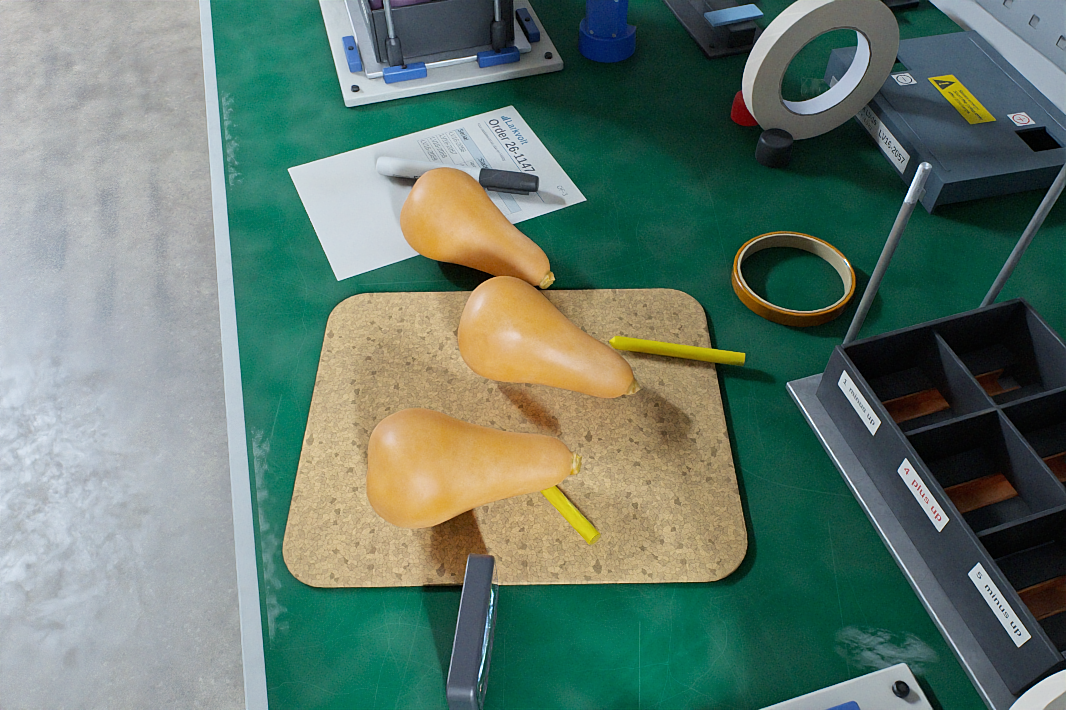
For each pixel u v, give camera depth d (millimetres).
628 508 489
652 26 843
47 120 2147
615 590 461
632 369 556
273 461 517
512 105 757
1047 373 515
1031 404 481
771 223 652
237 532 488
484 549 474
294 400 547
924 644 440
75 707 1213
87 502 1430
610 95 766
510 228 595
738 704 421
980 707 419
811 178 686
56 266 1802
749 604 455
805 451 517
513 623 449
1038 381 523
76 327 1688
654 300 596
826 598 456
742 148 713
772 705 415
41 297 1743
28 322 1698
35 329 1686
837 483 502
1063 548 448
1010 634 406
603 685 428
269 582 466
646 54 809
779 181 684
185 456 1488
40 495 1440
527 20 810
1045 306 593
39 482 1456
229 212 667
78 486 1450
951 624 440
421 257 632
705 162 701
